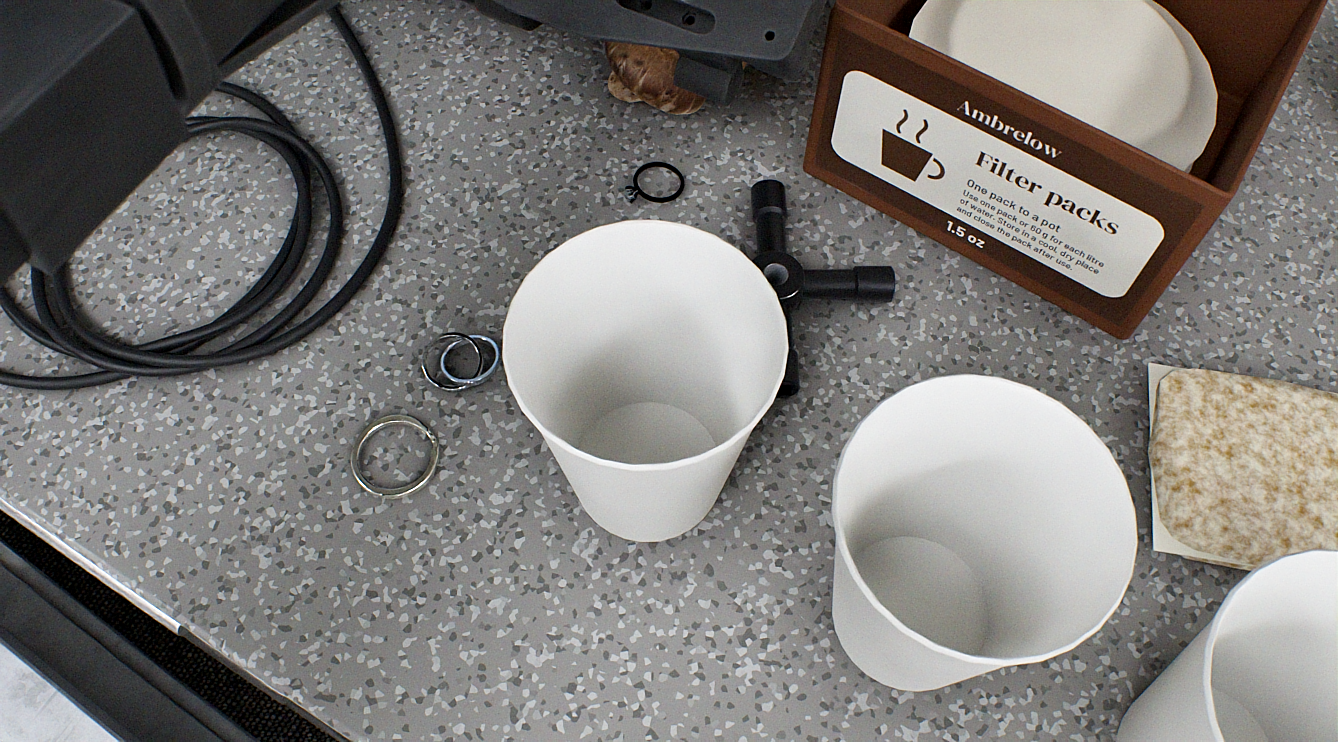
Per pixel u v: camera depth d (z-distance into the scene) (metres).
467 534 0.353
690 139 0.427
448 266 0.400
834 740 0.322
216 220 0.411
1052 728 0.323
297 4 0.201
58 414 0.373
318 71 0.445
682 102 0.410
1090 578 0.271
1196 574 0.345
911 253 0.402
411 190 0.416
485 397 0.375
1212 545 0.338
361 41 0.453
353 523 0.355
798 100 0.436
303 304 0.390
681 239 0.302
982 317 0.389
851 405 0.373
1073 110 0.372
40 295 0.389
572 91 0.439
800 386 0.377
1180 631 0.336
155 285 0.398
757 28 0.308
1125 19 0.392
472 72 0.444
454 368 0.381
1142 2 0.397
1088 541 0.278
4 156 0.146
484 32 0.454
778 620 0.339
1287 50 0.371
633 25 0.318
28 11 0.156
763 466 0.363
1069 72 0.378
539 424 0.271
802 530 0.353
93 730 0.474
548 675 0.332
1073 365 0.380
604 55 0.448
